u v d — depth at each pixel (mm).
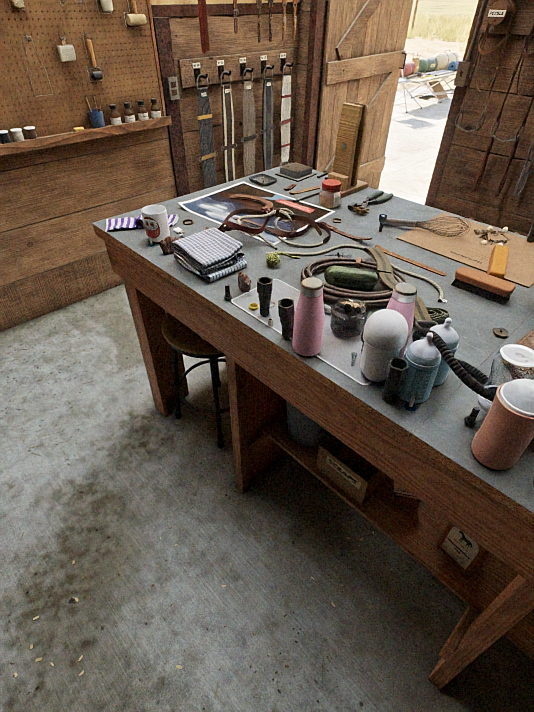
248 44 2743
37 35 1967
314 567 1519
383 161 4128
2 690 1258
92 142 2369
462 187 2634
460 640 1117
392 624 1389
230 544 1578
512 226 2531
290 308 911
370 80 3459
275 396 1570
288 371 1021
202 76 2546
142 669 1294
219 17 2533
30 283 2503
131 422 2012
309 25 2876
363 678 1282
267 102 2965
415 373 785
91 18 2100
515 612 864
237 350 1159
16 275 2427
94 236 2636
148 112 2472
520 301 1112
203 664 1303
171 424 2005
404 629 1379
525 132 2280
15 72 1974
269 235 1393
